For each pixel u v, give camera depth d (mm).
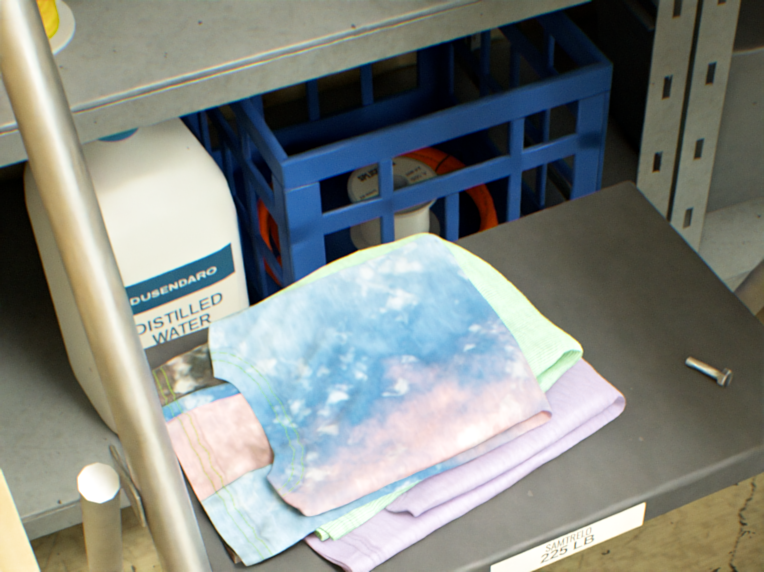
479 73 1514
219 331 910
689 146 1327
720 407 907
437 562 839
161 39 1090
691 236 1417
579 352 900
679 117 1296
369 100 1595
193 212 1214
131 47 1084
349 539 843
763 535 1447
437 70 1606
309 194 1225
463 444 852
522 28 1747
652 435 894
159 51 1081
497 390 864
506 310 921
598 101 1292
